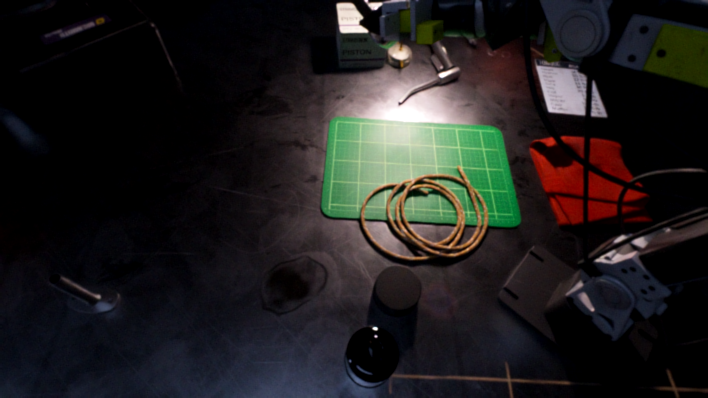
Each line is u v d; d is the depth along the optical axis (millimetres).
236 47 886
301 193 675
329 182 687
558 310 532
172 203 651
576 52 340
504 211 672
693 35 271
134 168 687
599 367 530
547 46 398
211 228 629
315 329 550
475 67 890
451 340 551
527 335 560
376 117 786
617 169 717
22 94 744
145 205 647
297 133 752
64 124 732
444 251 620
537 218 671
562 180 700
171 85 807
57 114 711
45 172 673
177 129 742
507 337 557
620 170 716
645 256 390
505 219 663
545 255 620
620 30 309
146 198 654
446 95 833
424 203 673
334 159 716
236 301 566
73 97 711
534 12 368
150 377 506
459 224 646
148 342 529
